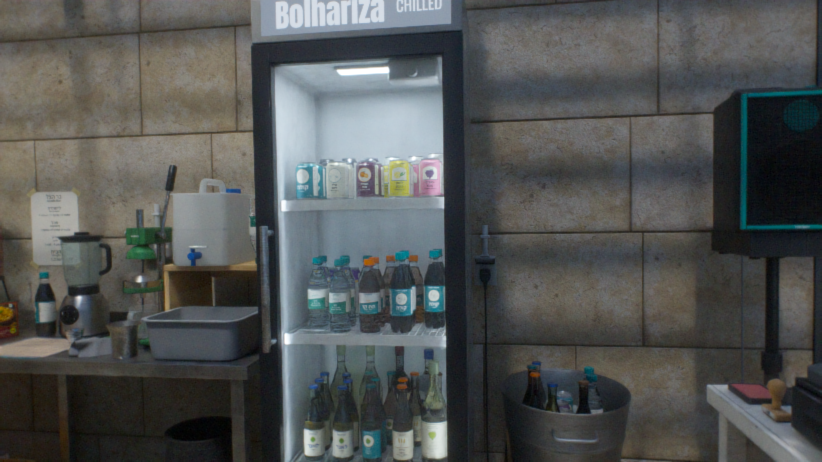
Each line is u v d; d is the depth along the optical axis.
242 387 1.638
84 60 2.233
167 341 1.674
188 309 1.905
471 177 2.028
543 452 1.547
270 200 1.555
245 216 1.941
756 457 1.285
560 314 2.001
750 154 1.437
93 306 2.050
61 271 2.287
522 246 2.010
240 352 1.689
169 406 2.241
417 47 1.478
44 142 2.275
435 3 1.470
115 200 2.239
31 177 2.289
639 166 1.941
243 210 1.926
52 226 2.282
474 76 2.010
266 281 1.505
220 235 1.801
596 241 1.972
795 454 0.950
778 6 1.856
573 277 1.989
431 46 1.473
